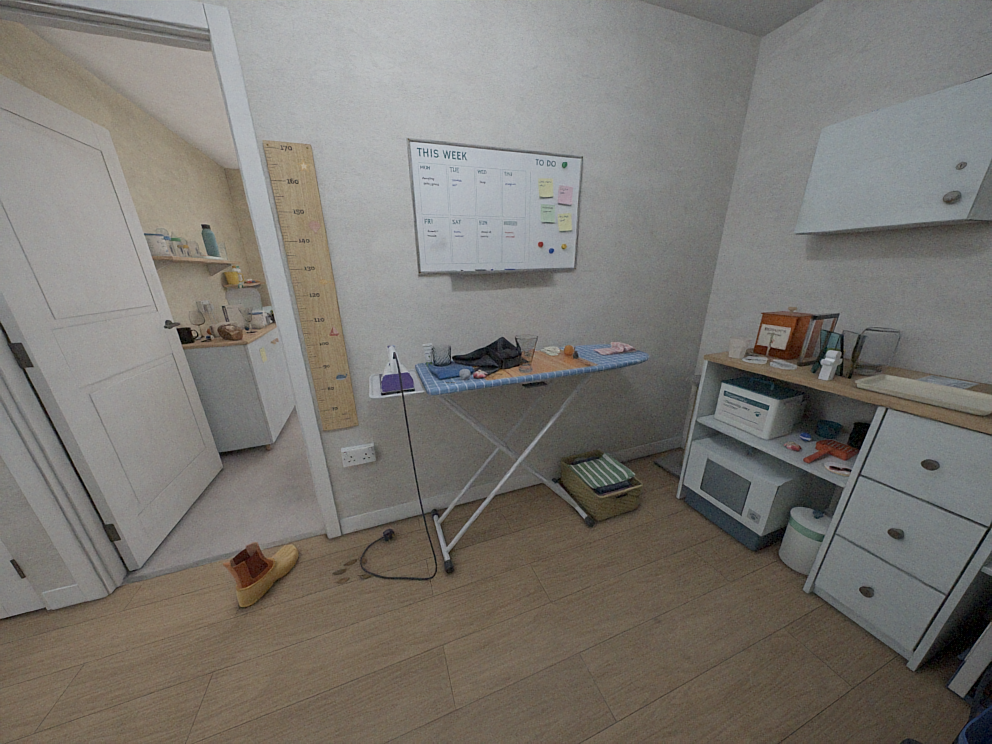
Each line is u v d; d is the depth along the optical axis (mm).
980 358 1125
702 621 1194
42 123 1259
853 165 1213
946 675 1023
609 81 1410
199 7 943
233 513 1790
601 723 934
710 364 1570
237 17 983
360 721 950
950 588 943
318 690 1022
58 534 1215
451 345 1529
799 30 1459
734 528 1546
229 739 919
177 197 2418
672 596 1287
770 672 1041
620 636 1152
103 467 1339
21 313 1107
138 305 1635
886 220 1153
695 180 1711
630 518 1689
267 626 1212
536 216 1470
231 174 3375
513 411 1763
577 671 1055
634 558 1458
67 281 1283
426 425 1611
